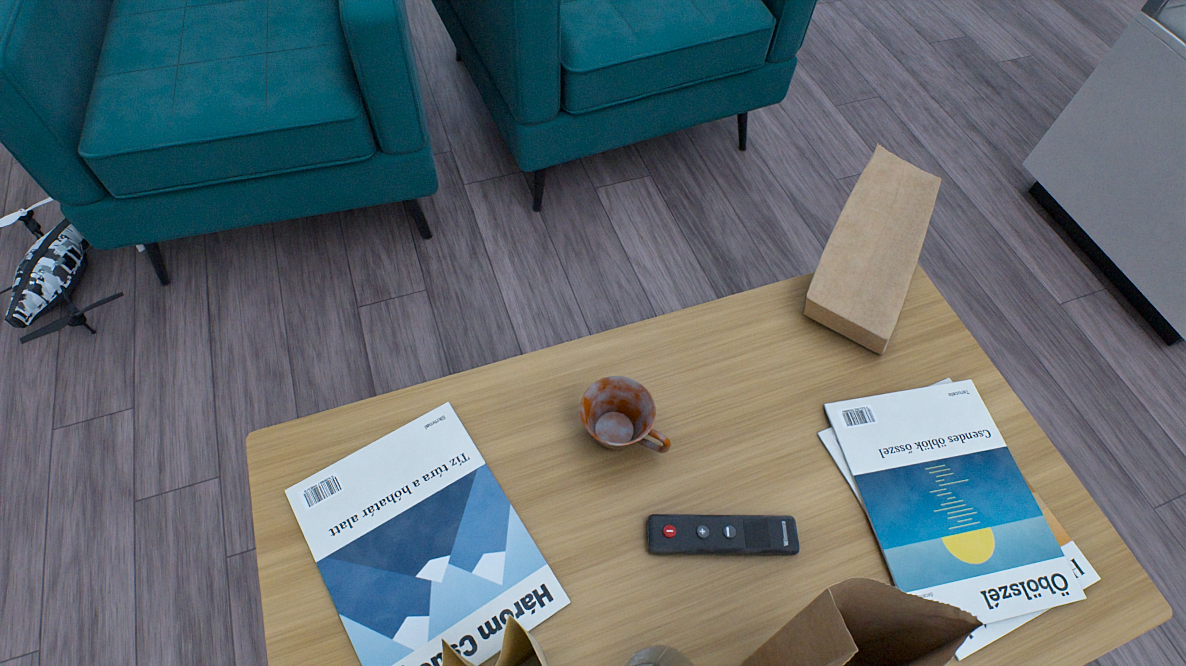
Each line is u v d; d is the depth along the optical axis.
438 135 1.719
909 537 0.746
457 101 1.793
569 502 0.762
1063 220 1.630
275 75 1.163
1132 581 0.737
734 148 1.739
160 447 1.237
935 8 2.145
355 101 1.157
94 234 1.220
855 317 0.856
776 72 1.481
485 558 0.720
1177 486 1.280
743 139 1.705
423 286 1.461
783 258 1.547
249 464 0.769
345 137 1.182
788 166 1.712
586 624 0.693
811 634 0.505
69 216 1.173
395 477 0.764
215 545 1.147
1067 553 0.747
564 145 1.394
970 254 1.580
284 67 1.173
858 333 0.868
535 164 1.404
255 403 1.295
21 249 1.470
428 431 0.796
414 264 1.492
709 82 1.426
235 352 1.353
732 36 1.325
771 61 1.458
